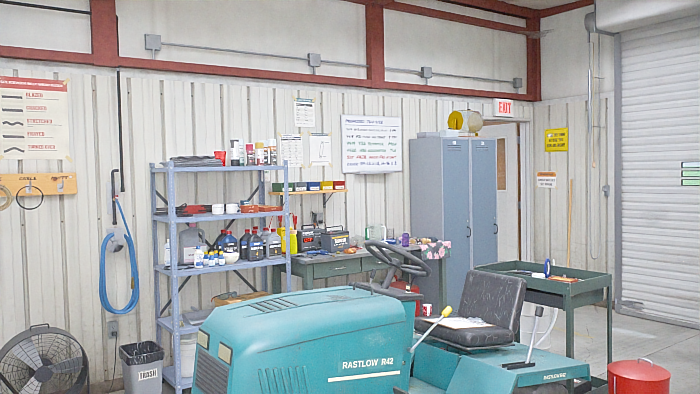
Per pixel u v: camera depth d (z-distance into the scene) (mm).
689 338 4819
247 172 4471
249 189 4484
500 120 6259
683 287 5184
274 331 2068
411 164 5418
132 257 3856
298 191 4538
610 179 5803
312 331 2133
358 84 5005
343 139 4981
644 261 5483
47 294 3672
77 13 3742
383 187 5274
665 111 5290
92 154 3809
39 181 3595
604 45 5803
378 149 5211
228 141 4372
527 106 6474
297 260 4198
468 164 5288
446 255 4925
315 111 4827
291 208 4709
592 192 5973
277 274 4576
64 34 3702
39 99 3618
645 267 5477
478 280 3145
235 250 4158
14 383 3575
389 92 5290
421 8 5417
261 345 2024
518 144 6727
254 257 4115
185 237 4031
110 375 3908
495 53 6158
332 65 4928
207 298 4303
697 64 5054
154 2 4037
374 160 5187
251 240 4102
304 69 4766
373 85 5097
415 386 2784
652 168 5400
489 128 6945
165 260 3979
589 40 5584
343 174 5007
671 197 5257
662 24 5301
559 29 6218
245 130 4453
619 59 5574
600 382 3429
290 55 4682
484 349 2988
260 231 4532
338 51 4956
